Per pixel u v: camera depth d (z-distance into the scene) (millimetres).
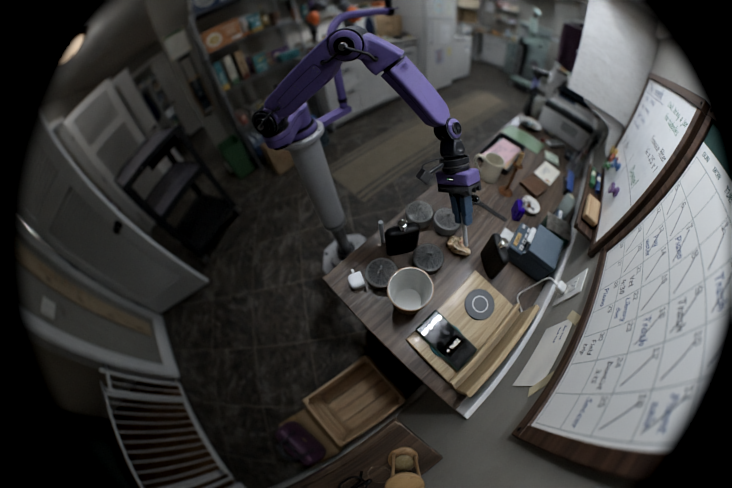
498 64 3683
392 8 521
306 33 1671
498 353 404
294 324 1310
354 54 295
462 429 324
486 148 844
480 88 2921
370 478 254
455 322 517
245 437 899
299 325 1306
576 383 154
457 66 2859
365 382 1096
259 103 1683
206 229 1557
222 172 2286
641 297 121
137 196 810
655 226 132
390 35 1970
